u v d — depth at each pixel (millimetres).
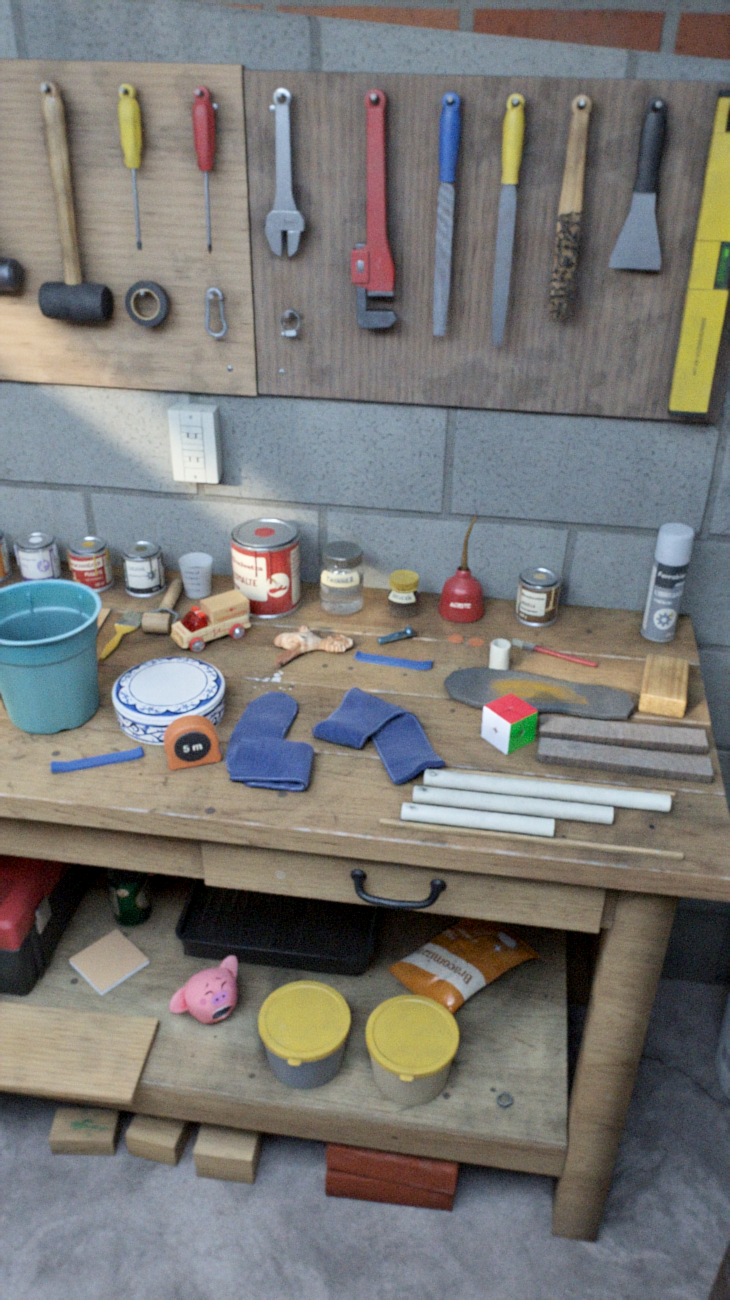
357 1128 1628
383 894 1318
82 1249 1670
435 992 1772
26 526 1793
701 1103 1900
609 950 1330
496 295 1419
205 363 1568
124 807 1276
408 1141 1625
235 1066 1674
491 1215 1724
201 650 1575
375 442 1613
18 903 1722
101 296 1489
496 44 1307
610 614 1678
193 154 1413
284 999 1667
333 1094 1634
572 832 1247
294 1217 1717
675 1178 1781
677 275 1401
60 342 1586
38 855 1407
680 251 1385
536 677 1501
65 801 1285
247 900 1933
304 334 1522
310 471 1656
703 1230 1707
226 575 1773
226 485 1692
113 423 1664
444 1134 1601
